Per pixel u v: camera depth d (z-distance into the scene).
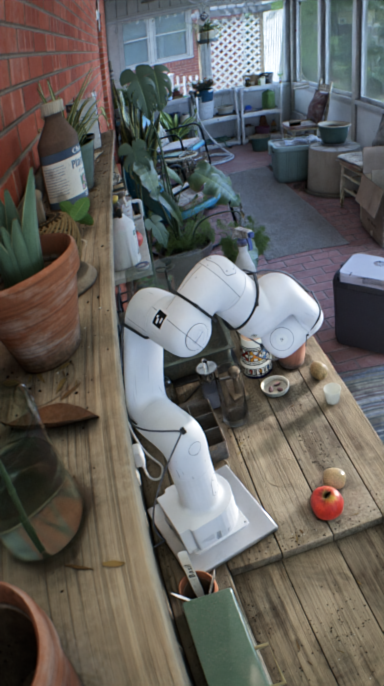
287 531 1.028
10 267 0.311
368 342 2.822
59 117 0.539
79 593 0.247
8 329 0.326
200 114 5.677
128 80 1.925
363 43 4.160
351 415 1.259
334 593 0.966
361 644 0.894
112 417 0.343
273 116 6.423
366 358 2.819
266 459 1.158
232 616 0.759
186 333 0.708
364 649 0.887
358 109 4.736
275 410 1.267
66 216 0.428
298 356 1.344
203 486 0.902
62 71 1.096
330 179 4.418
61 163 0.576
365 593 0.968
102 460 0.315
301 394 1.308
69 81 1.243
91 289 0.473
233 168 5.345
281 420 1.243
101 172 0.804
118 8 4.171
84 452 0.319
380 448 1.187
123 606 0.245
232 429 1.224
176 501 0.962
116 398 0.356
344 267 2.630
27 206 0.289
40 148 0.548
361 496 1.093
